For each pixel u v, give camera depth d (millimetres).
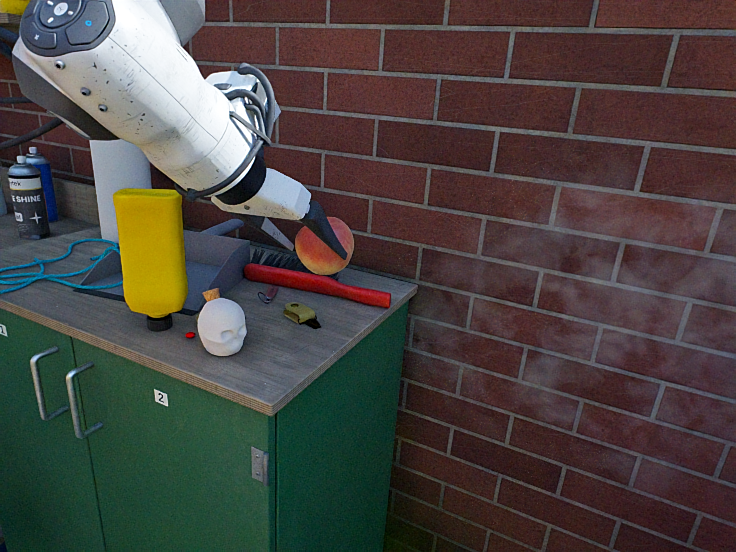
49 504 961
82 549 954
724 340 773
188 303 815
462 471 1068
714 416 812
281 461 660
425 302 989
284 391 605
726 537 860
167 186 1215
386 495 1149
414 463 1121
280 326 765
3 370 885
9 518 1072
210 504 718
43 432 885
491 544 1090
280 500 682
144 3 413
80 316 751
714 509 855
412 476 1135
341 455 846
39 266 926
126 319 752
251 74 469
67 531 960
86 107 364
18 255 972
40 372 828
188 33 458
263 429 619
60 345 775
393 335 951
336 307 844
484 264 912
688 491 866
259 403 587
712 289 761
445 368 1013
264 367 653
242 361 663
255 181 494
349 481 909
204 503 724
